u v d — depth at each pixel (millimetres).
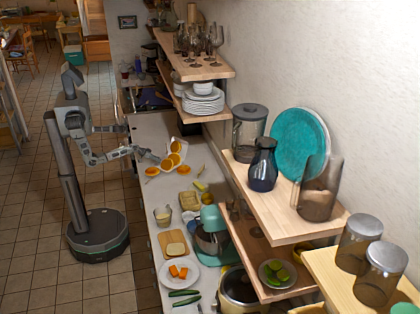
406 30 881
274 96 1697
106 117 5559
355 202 1203
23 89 6489
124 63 4266
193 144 3156
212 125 2973
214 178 2732
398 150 974
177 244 2137
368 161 1105
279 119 1527
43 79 6910
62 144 2608
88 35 7165
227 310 1682
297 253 1491
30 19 8365
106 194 3973
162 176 2749
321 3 1213
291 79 1508
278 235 1151
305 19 1328
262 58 1766
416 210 942
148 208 2437
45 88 6529
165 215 2305
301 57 1400
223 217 1717
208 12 2568
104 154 2591
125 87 4233
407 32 879
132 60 4670
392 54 939
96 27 7464
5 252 3253
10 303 2812
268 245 1538
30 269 3096
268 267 1403
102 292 2912
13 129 4440
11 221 3597
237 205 1757
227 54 2294
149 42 4594
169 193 2575
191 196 2519
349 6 1075
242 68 2064
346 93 1159
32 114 5631
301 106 1427
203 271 1997
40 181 4165
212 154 3020
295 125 1447
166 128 3402
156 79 4440
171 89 2698
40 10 8810
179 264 2025
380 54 982
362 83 1075
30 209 3753
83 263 3163
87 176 4254
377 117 1035
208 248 1957
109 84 6706
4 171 4327
